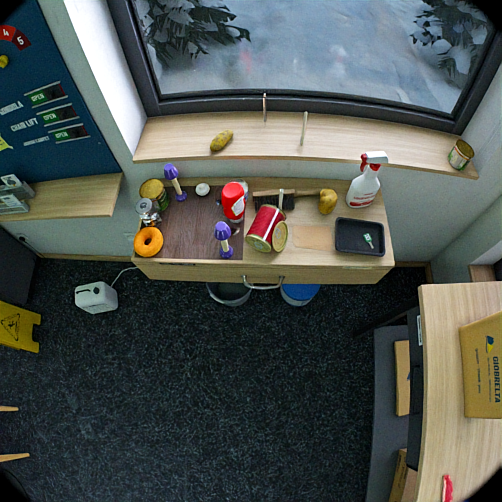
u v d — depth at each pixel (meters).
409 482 0.847
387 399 1.151
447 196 1.036
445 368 0.710
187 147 0.941
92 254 1.800
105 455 1.328
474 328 0.668
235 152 0.920
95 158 0.925
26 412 1.407
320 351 1.573
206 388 1.516
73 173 0.995
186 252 0.930
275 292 1.727
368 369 1.508
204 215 0.982
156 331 1.658
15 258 1.585
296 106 0.966
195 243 0.941
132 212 1.295
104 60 0.647
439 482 0.548
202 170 1.019
